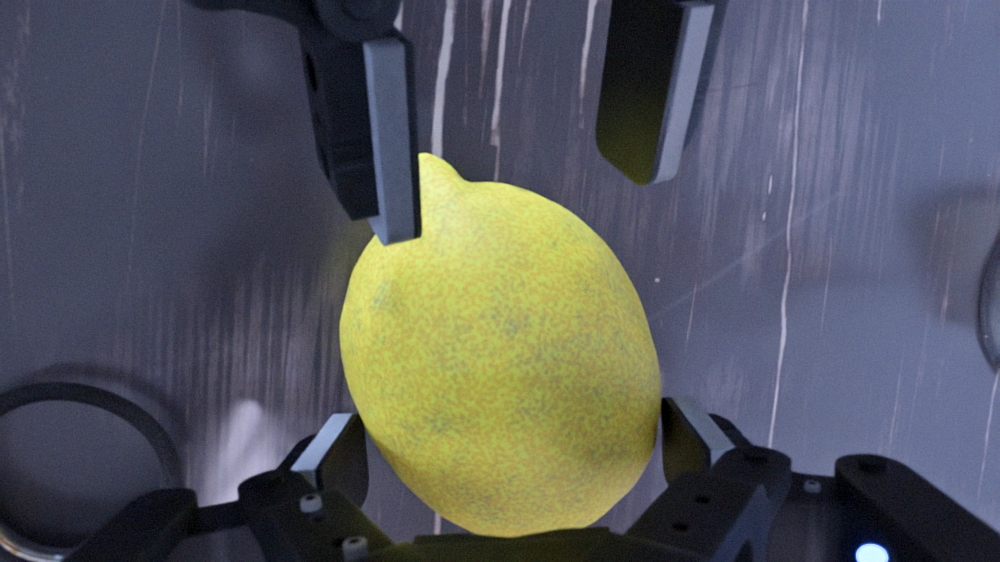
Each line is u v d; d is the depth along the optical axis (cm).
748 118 22.8
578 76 20.6
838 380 25.5
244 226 18.0
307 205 18.5
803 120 23.6
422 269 13.9
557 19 20.2
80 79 16.4
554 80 20.4
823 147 24.0
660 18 12.2
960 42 25.6
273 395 18.8
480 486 14.2
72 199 16.6
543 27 20.1
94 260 16.9
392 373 14.0
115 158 16.8
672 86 12.5
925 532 9.4
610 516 22.8
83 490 17.5
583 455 14.1
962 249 26.8
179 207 17.4
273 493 12.1
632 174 14.3
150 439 16.5
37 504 17.2
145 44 16.8
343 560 8.8
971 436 28.3
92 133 16.6
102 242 17.0
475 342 13.3
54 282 16.7
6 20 15.8
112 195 16.9
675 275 22.6
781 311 24.2
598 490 14.8
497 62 19.7
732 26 22.2
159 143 17.1
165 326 17.7
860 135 24.5
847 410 25.8
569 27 20.3
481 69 19.6
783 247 23.9
